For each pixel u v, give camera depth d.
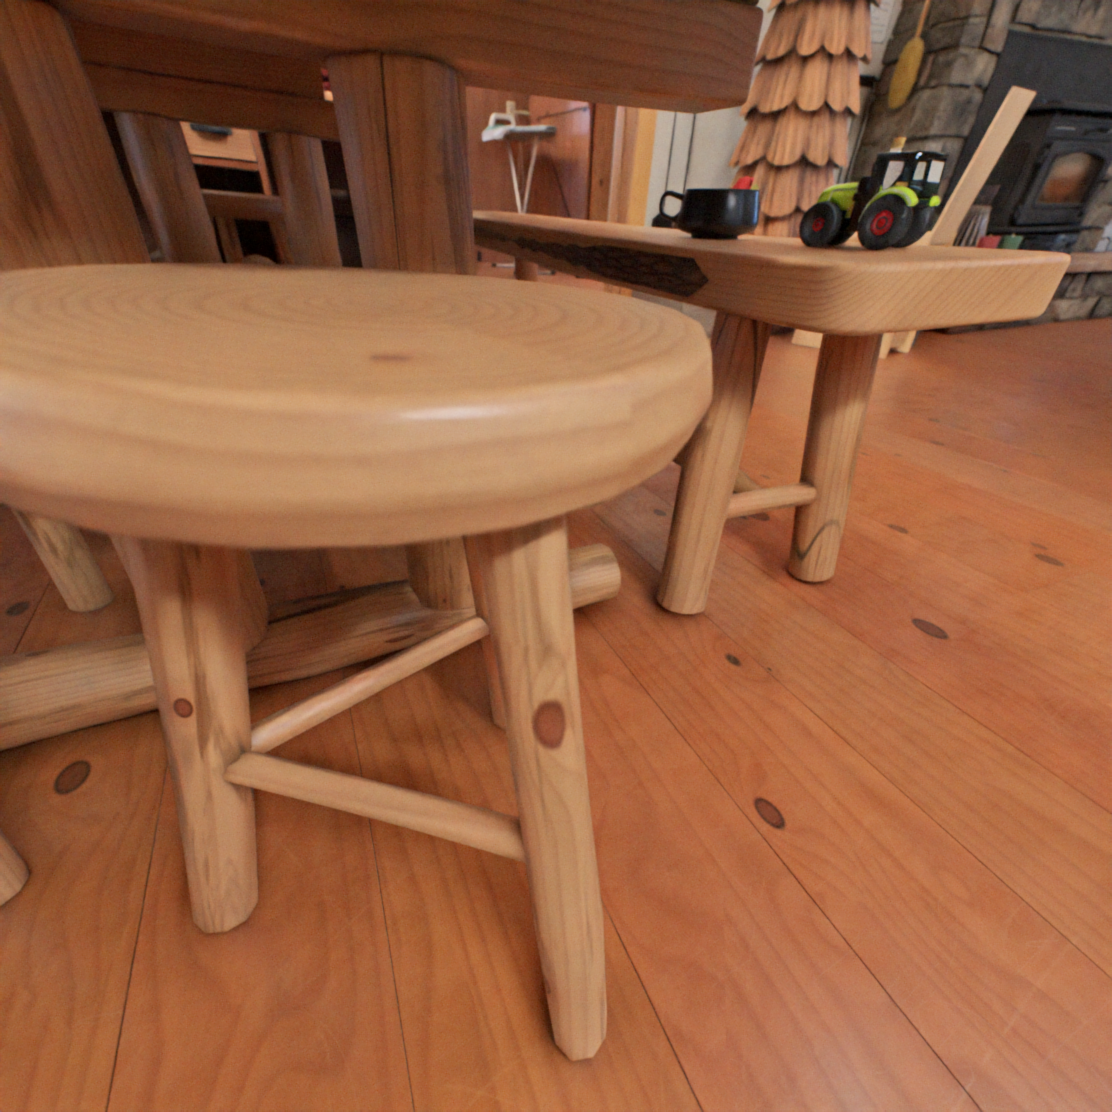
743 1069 0.399
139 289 0.243
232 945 0.447
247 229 2.174
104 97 1.104
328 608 0.652
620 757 0.601
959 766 0.620
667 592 0.805
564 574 0.244
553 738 0.272
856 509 1.149
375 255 0.484
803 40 2.267
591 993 0.363
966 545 1.036
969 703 0.700
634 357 0.194
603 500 0.195
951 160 2.892
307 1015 0.412
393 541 0.162
